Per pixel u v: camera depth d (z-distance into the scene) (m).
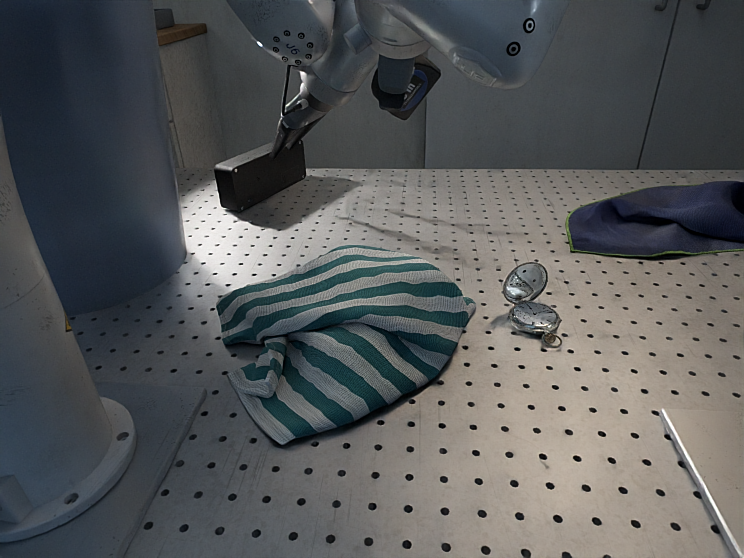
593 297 0.571
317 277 0.523
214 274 0.643
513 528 0.339
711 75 1.138
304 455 0.395
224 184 0.782
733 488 0.349
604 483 0.366
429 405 0.436
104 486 0.356
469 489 0.365
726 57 1.117
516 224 0.738
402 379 0.439
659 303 0.557
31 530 0.329
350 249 0.545
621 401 0.434
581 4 1.089
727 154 1.223
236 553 0.329
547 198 0.818
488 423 0.417
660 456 0.385
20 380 0.303
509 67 0.316
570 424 0.414
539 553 0.324
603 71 1.152
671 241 0.650
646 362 0.475
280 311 0.492
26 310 0.297
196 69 1.158
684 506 0.349
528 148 1.255
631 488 0.362
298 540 0.335
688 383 0.450
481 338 0.513
